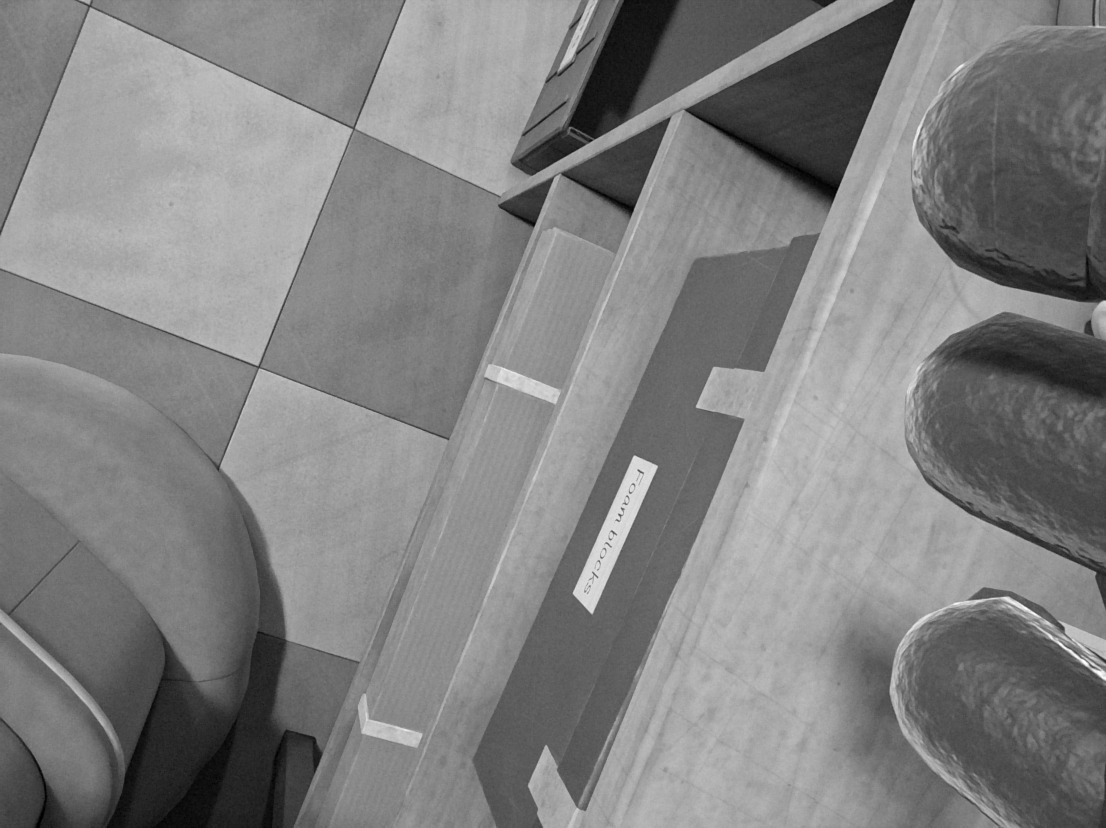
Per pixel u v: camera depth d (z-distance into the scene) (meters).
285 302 1.123
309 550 1.163
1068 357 0.064
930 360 0.071
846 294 0.305
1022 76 0.050
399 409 1.171
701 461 0.476
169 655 0.960
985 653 0.071
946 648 0.073
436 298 1.166
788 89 0.509
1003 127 0.050
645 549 0.502
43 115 1.036
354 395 1.155
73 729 0.685
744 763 0.316
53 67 1.033
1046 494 0.063
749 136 0.600
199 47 1.067
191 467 1.011
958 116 0.052
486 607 0.603
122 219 1.068
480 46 1.145
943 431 0.068
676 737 0.308
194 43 1.065
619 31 1.149
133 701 0.799
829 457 0.311
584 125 1.151
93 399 0.963
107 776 0.697
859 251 0.305
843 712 0.323
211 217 1.091
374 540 1.181
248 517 1.140
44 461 0.910
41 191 1.044
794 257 0.473
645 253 0.602
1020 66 0.050
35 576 0.787
